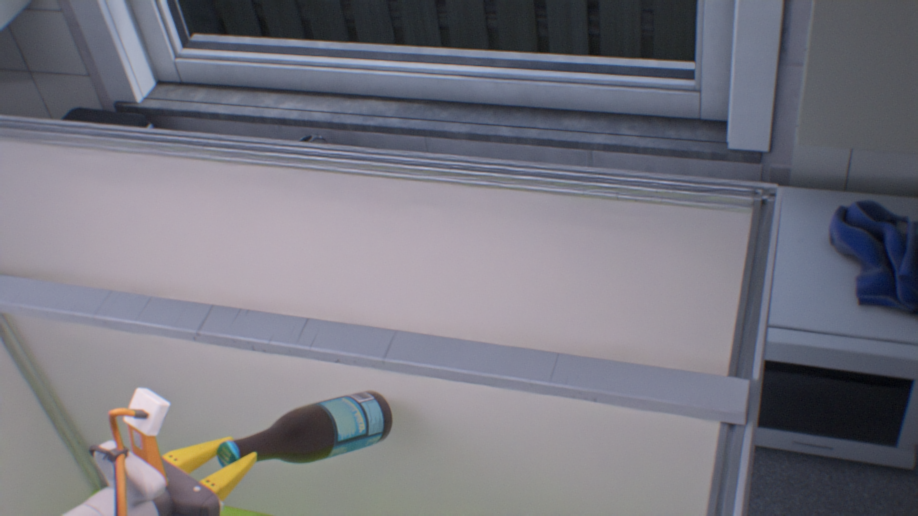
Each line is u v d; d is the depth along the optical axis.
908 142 1.404
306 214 1.254
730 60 1.830
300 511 1.765
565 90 1.971
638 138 1.914
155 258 1.398
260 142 1.190
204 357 1.527
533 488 1.519
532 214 1.150
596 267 1.178
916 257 1.582
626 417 1.346
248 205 1.272
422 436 1.508
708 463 1.364
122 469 1.069
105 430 1.764
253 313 0.971
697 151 1.872
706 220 1.087
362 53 2.099
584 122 1.967
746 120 1.811
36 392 1.700
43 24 2.137
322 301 1.360
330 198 1.223
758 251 0.980
